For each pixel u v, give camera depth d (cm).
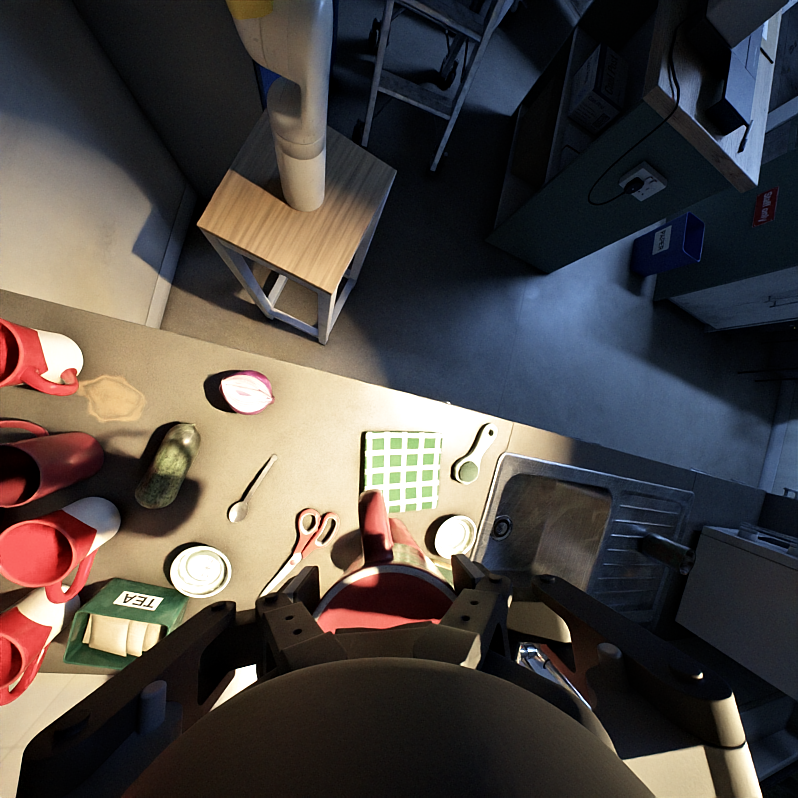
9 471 29.8
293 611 7.5
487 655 5.8
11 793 25.3
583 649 6.4
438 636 5.5
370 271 134.6
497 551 77.7
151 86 64.6
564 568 72.5
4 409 33.5
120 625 33.8
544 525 81.8
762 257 136.3
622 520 68.1
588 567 66.7
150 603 36.6
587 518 70.4
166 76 61.4
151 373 38.3
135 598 36.4
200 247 113.8
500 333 156.3
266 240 52.9
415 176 137.0
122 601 35.1
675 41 63.1
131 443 38.1
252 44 25.7
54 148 54.4
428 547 52.3
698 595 73.5
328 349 132.0
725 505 82.4
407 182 136.2
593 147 83.9
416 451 49.2
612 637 5.7
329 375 45.3
